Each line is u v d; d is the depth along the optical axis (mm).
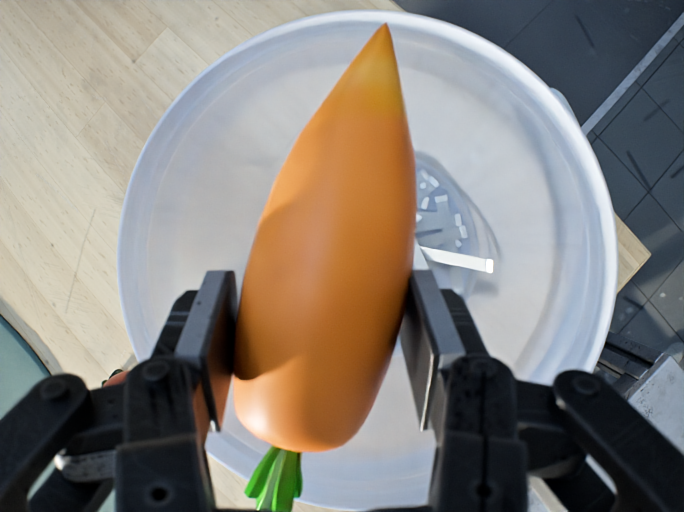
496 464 62
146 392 80
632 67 1159
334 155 108
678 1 1137
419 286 116
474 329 107
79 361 406
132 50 394
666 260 1167
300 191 108
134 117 395
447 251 367
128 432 72
